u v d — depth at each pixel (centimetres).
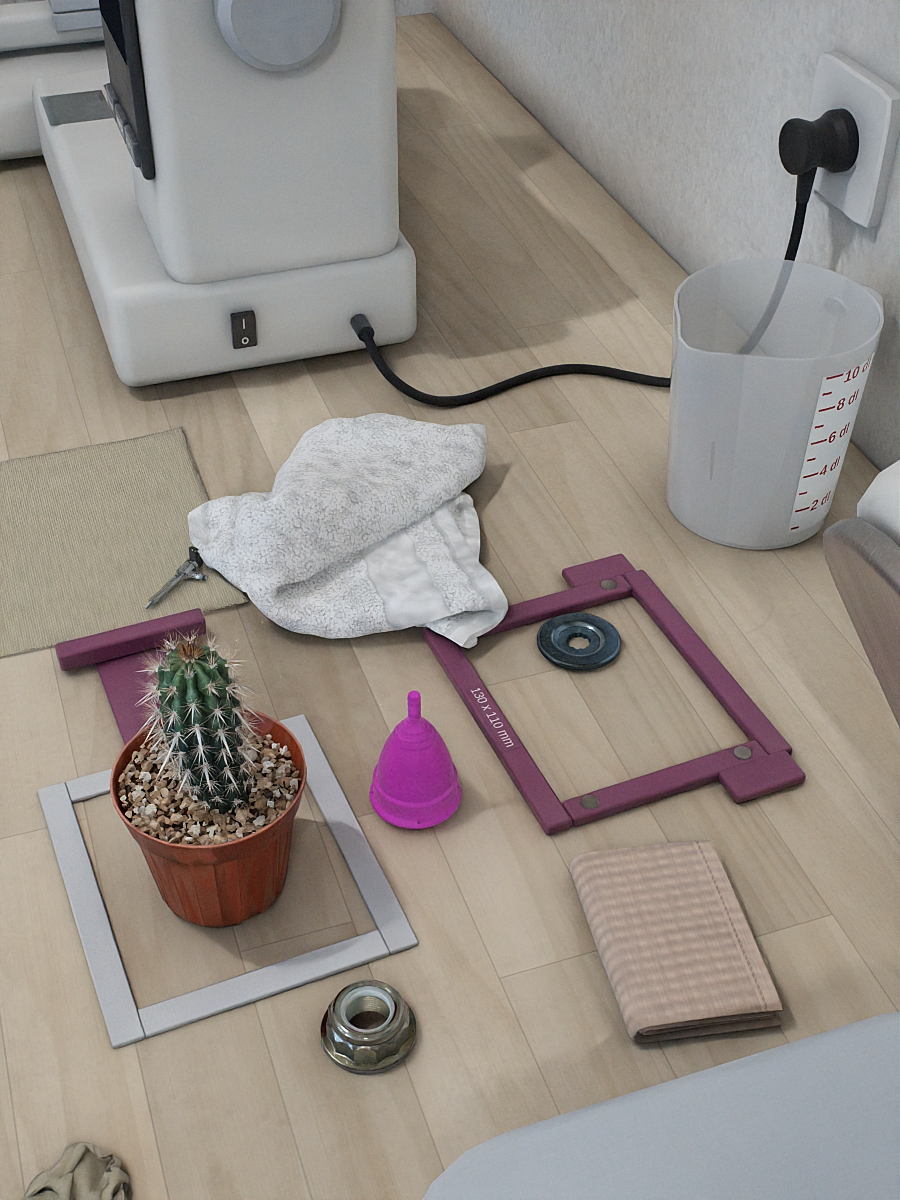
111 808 73.7
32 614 84.8
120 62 92.2
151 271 98.8
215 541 86.7
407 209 124.7
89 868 70.5
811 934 68.2
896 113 86.8
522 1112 61.2
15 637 83.3
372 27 91.2
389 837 72.4
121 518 91.7
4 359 106.0
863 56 89.4
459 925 68.4
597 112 126.9
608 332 109.4
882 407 95.1
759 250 105.8
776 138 100.6
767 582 87.5
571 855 71.7
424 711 79.1
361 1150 59.9
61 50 134.8
